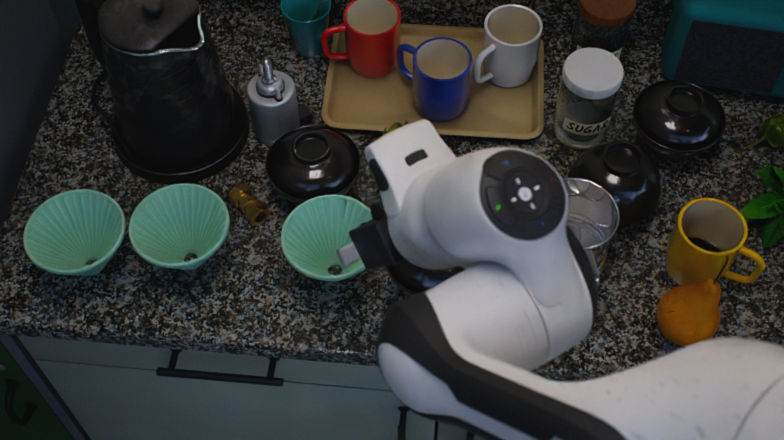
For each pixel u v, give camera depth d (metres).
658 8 1.364
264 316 1.173
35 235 1.149
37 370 1.450
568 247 0.750
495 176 0.714
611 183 1.184
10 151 1.306
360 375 1.283
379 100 1.352
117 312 1.176
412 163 0.845
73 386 1.408
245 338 1.157
